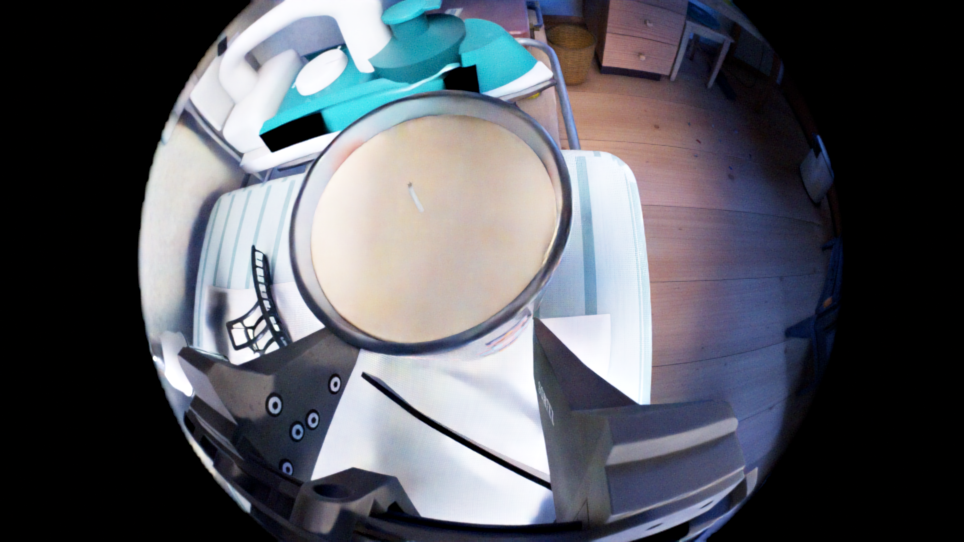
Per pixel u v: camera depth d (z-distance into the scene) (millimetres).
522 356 161
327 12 131
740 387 827
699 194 1056
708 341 905
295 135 205
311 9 122
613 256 170
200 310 198
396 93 188
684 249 1008
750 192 1027
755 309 899
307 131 204
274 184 219
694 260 991
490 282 85
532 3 660
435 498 142
